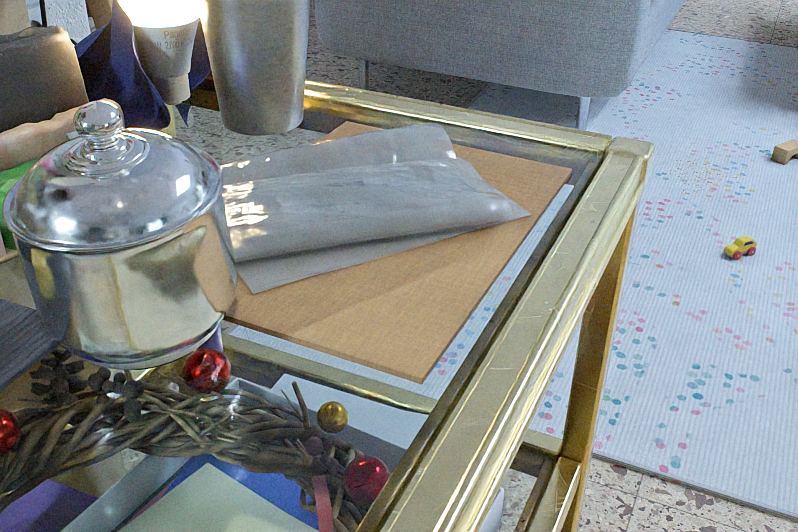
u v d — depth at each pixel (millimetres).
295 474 601
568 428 722
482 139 623
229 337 872
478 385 375
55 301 346
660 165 2182
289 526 662
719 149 2272
